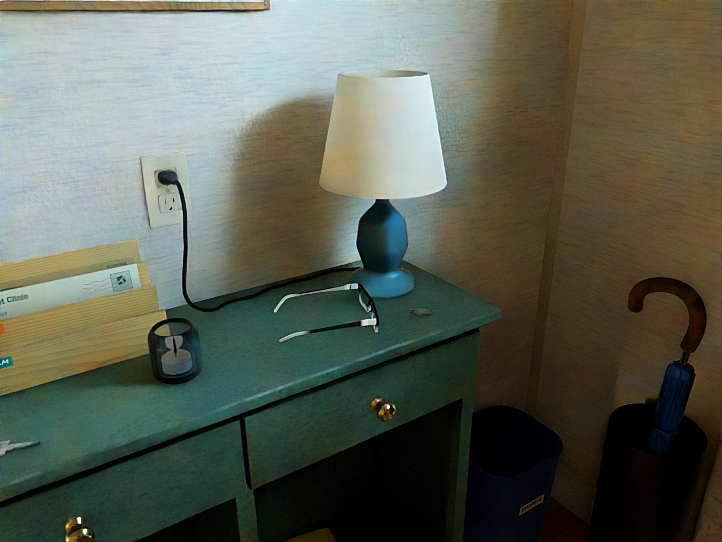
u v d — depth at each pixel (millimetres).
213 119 953
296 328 922
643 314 1330
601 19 1261
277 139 1025
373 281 1026
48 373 786
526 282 1529
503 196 1380
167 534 1125
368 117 884
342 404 867
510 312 1532
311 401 832
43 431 697
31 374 775
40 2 769
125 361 837
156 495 741
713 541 1286
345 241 1173
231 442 779
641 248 1300
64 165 856
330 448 882
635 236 1305
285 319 949
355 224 1173
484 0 1173
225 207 1012
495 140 1310
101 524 711
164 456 730
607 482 1259
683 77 1148
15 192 833
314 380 803
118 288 865
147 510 741
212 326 930
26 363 767
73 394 765
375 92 875
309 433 849
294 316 959
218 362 833
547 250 1518
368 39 1060
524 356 1627
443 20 1135
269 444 815
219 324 936
